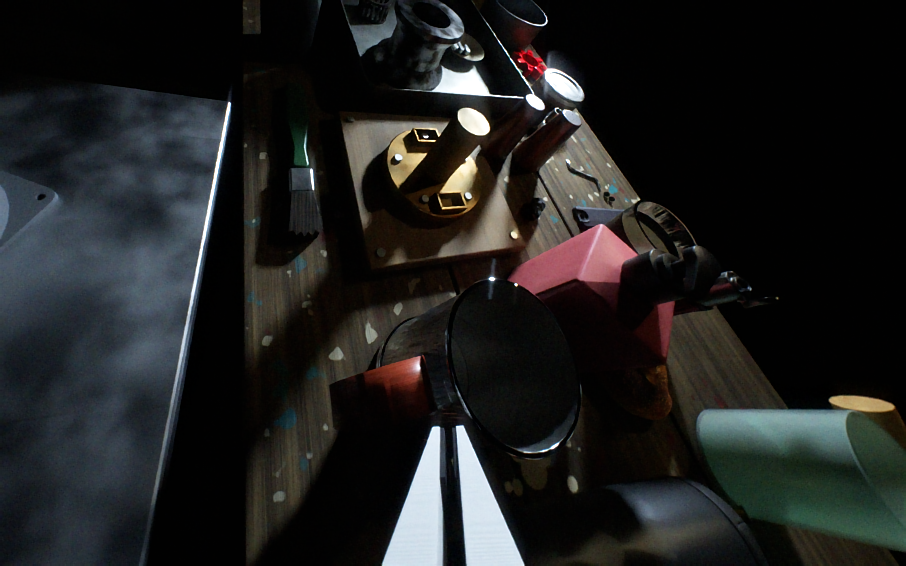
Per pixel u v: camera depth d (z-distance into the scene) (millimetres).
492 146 470
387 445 247
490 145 471
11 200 232
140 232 253
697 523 223
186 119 321
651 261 228
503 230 383
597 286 238
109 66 1261
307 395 248
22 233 228
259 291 276
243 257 288
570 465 282
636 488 245
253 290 275
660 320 238
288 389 246
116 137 288
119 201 260
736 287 322
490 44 620
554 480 272
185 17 1548
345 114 403
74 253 232
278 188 336
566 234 442
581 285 237
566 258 281
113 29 1367
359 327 287
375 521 222
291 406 241
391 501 230
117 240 245
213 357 698
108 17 1393
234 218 520
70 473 177
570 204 480
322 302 288
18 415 182
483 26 637
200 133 318
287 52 429
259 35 458
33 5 1300
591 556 196
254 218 310
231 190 444
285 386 246
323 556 205
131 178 273
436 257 333
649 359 227
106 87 312
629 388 316
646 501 232
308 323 275
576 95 572
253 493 210
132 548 170
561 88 568
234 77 1441
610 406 325
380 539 218
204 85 1362
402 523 93
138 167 280
